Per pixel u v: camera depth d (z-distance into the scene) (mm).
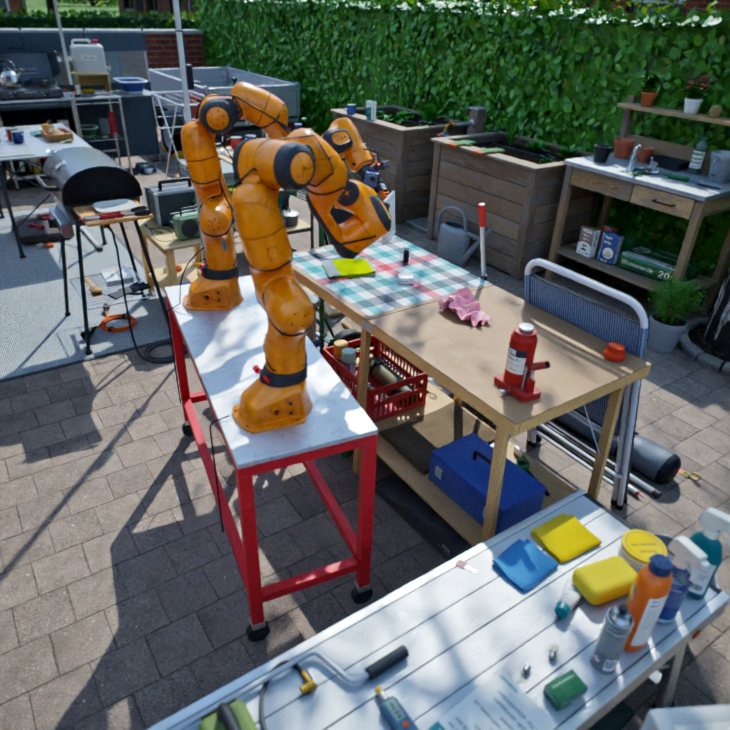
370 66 6507
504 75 5064
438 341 1978
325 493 2148
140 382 3094
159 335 3517
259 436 1595
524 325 1661
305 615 1958
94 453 2612
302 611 1971
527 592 1458
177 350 2496
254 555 1676
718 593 1475
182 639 1872
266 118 1968
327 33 6899
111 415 2847
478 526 2074
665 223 4227
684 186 3461
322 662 1288
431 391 2783
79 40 5947
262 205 1357
